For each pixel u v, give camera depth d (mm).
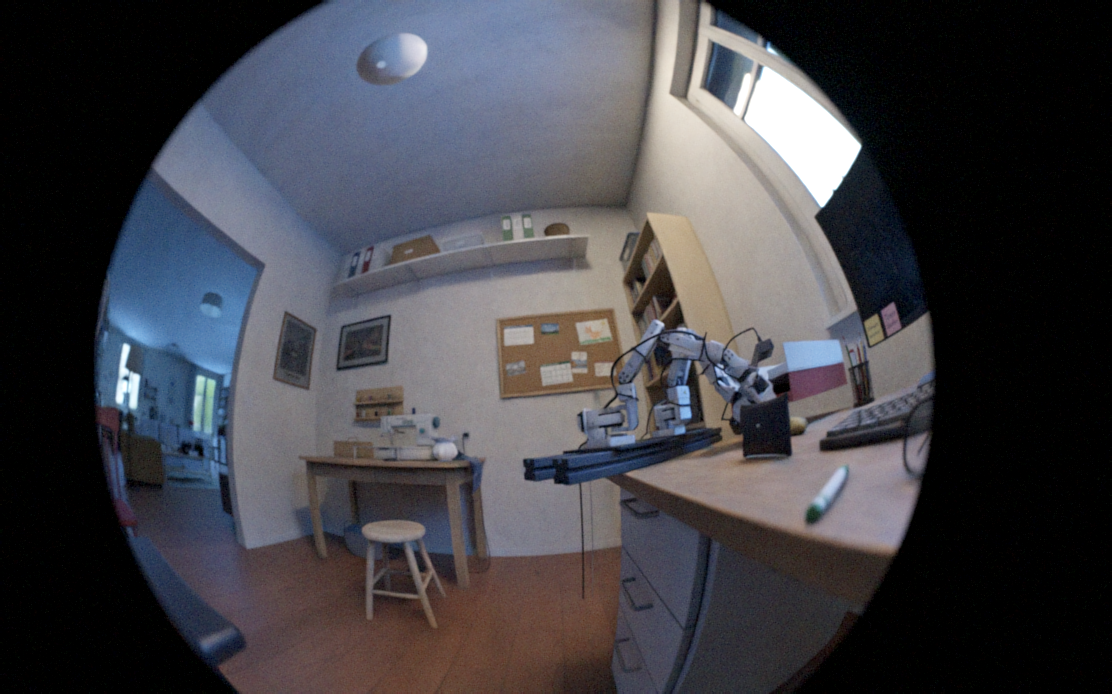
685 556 247
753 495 140
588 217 2284
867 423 86
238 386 1288
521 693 423
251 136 692
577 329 2039
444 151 1622
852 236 154
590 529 1726
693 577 215
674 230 1271
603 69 879
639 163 1659
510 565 1565
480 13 436
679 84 701
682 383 615
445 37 607
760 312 870
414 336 2205
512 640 743
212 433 3382
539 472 467
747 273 903
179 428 2354
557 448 1885
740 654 135
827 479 89
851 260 185
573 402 1941
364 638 623
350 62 574
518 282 2198
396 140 1410
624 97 1094
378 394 2119
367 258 2151
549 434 1913
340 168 1495
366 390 2141
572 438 1887
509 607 1022
